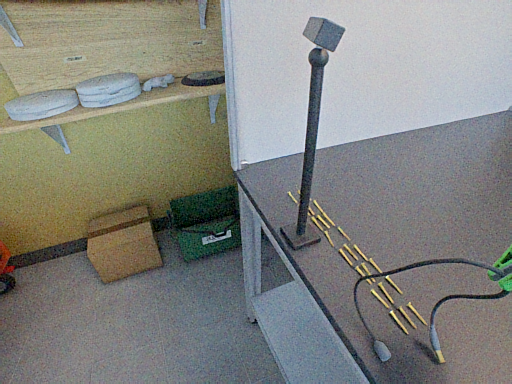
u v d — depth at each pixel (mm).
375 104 807
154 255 1378
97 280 1354
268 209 589
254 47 577
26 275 1371
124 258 1305
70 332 1115
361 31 649
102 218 1410
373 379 310
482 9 759
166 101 956
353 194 626
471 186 642
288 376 778
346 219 556
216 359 1036
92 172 1304
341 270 451
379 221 547
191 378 974
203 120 1394
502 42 876
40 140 1121
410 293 405
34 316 1177
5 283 1237
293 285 1060
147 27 1040
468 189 632
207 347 1078
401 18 670
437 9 697
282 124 720
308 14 576
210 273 1402
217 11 1108
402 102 848
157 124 1310
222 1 493
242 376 981
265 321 936
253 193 638
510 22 836
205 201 1613
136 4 979
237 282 1353
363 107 795
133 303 1247
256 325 1160
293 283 1068
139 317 1187
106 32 992
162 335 1118
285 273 1392
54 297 1260
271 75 630
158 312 1211
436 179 672
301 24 584
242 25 540
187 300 1267
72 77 1030
